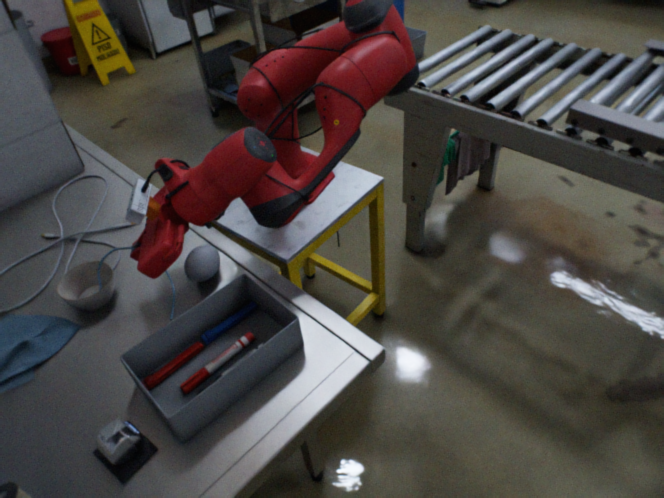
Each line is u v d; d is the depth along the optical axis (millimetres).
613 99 1480
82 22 3461
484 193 2381
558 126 2766
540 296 1896
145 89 3552
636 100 1379
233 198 826
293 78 1136
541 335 1766
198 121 3138
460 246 2129
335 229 1374
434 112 1635
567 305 1854
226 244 1038
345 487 1437
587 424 1518
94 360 851
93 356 858
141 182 855
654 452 1442
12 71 1091
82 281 969
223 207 834
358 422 1580
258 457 701
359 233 2241
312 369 804
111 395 798
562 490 1386
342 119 901
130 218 804
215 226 1407
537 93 1522
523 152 1480
